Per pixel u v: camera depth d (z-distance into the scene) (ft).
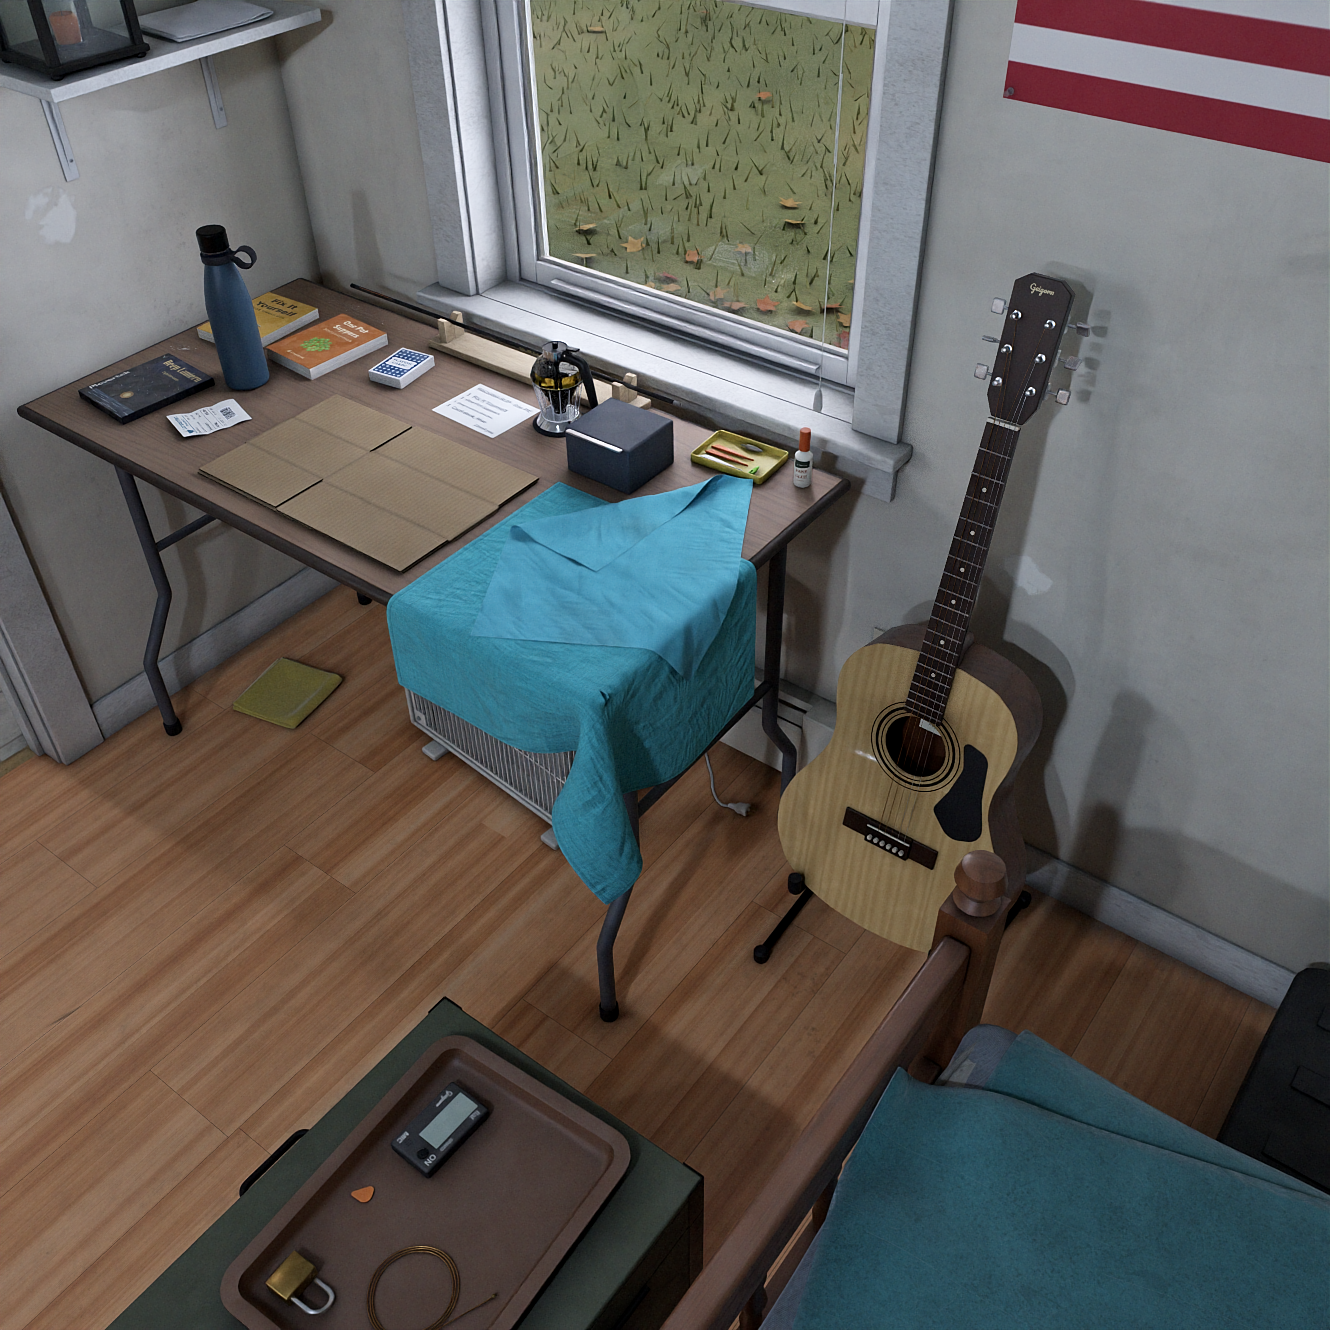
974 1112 4.490
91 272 7.202
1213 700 6.081
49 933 7.324
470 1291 4.668
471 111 7.054
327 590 9.647
